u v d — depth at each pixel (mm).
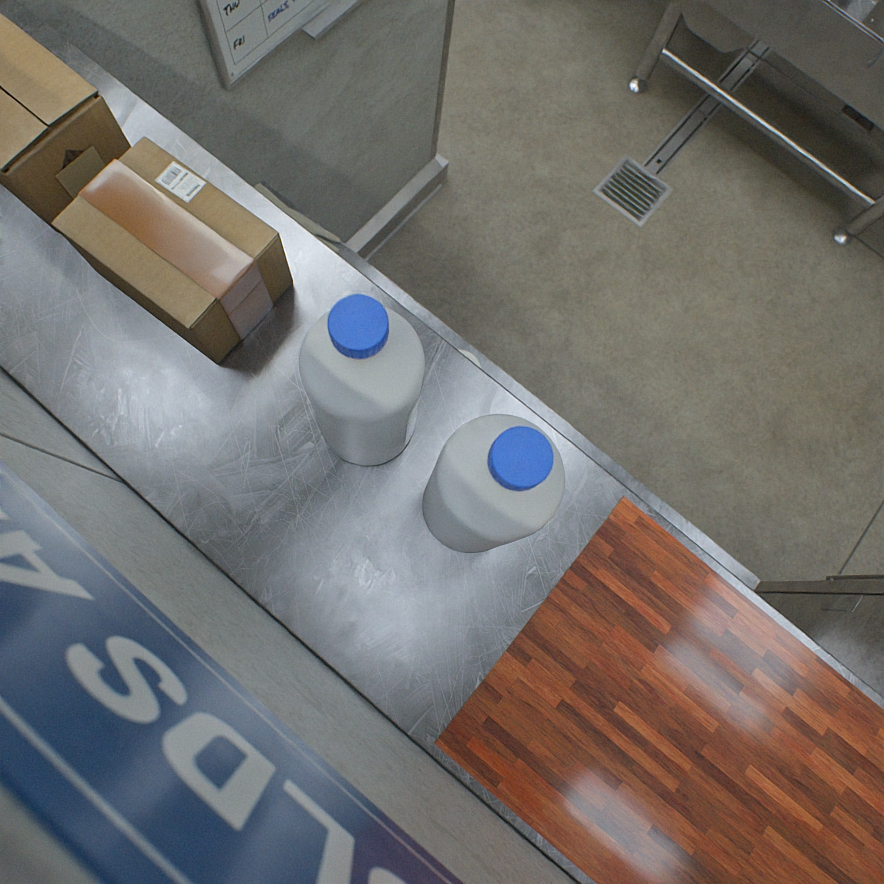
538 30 2913
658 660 520
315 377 381
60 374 542
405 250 2594
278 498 532
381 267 2568
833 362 2621
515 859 402
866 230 2789
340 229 2294
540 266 2622
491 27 2897
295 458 540
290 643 475
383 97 1896
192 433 539
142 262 481
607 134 2802
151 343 555
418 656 511
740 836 493
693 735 509
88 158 541
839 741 515
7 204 576
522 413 564
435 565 528
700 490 2448
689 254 2689
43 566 228
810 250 2741
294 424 547
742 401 2548
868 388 2605
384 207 2466
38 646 175
